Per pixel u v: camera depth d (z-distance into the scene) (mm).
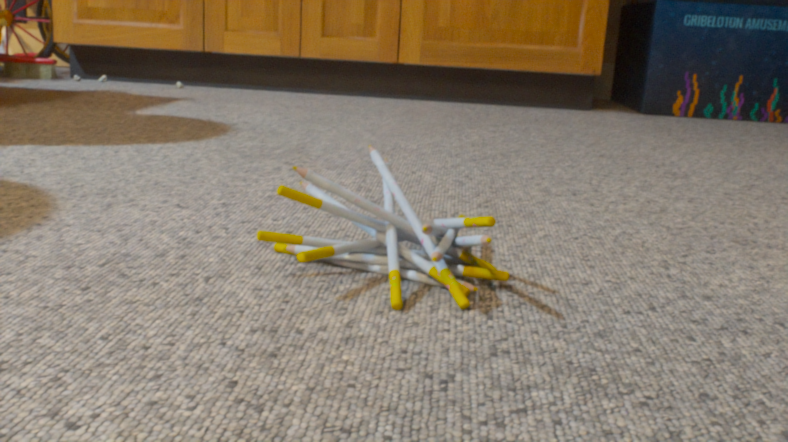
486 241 574
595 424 433
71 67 2405
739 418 449
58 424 401
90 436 392
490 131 1691
